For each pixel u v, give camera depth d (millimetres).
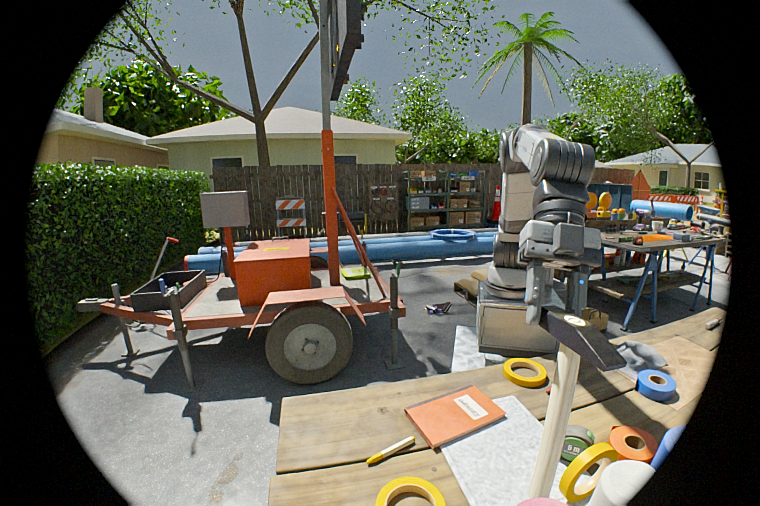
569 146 399
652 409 602
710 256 2715
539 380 735
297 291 2019
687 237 2533
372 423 643
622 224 3060
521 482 476
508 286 946
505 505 437
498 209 7799
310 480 504
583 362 822
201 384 2004
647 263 2490
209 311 2136
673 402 604
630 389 689
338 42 2033
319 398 725
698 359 745
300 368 2009
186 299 2266
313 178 7221
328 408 691
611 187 6368
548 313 366
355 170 7385
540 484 370
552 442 355
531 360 823
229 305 2247
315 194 7307
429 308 3177
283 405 700
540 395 703
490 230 6280
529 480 478
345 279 2805
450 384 767
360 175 7435
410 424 637
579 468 396
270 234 7281
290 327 1915
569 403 341
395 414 669
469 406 662
